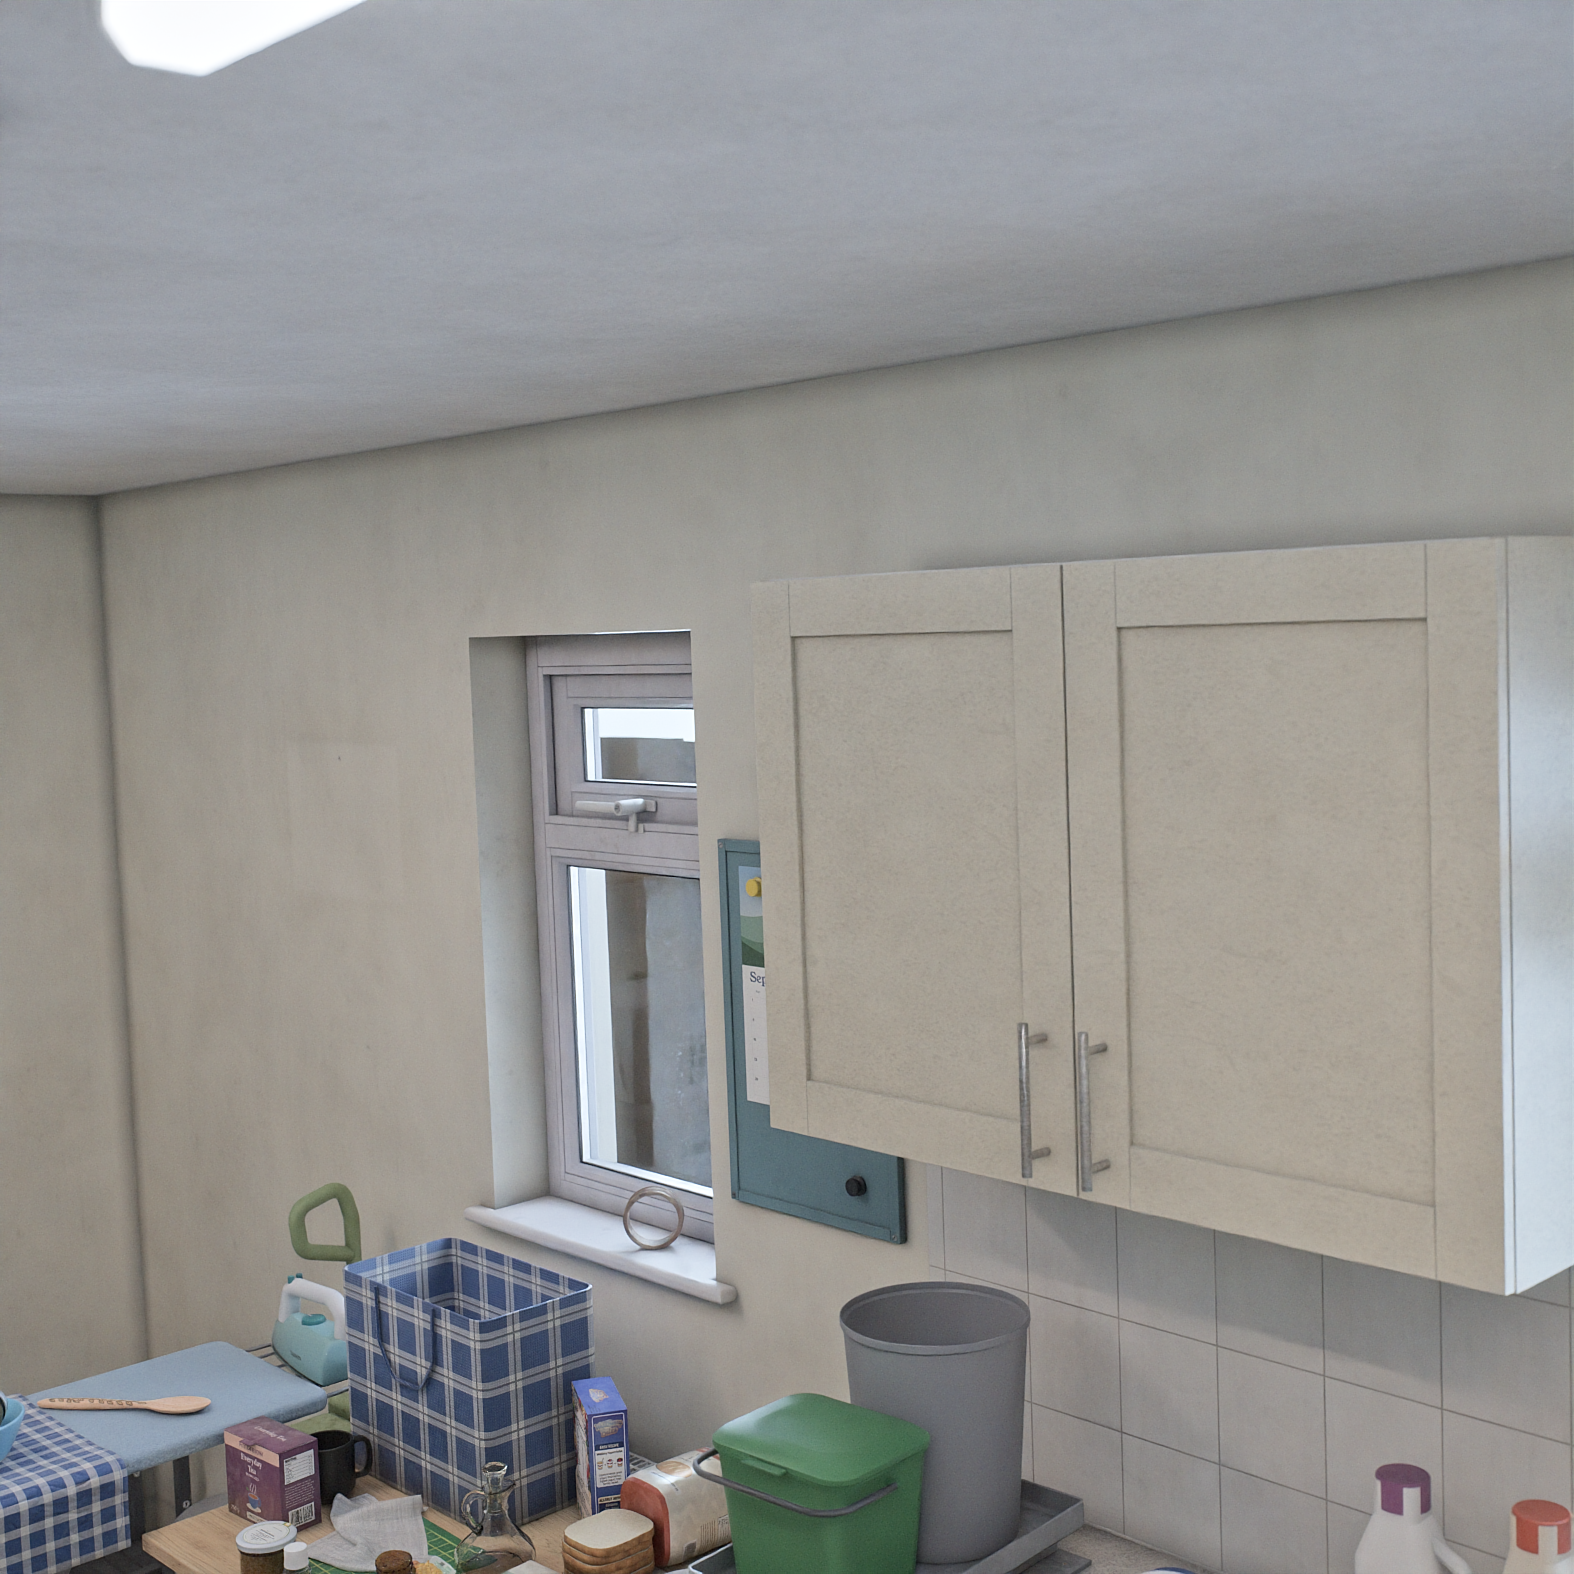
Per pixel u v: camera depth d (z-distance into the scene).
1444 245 1.978
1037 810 2.227
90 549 4.584
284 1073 4.153
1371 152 1.557
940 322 2.371
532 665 3.628
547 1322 3.072
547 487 3.360
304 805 4.015
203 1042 4.404
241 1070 4.287
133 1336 4.702
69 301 2.011
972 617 2.276
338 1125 4.009
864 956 2.451
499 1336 3.011
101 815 4.617
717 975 3.134
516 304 2.130
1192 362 2.417
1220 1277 2.473
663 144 1.448
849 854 2.457
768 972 2.569
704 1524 2.908
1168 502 2.457
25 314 2.080
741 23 1.163
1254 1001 2.047
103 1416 3.232
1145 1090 2.156
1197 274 2.097
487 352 2.485
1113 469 2.513
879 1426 2.380
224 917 4.293
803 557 2.927
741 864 3.057
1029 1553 2.470
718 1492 2.926
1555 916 1.908
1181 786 2.093
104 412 2.971
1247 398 2.365
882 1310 2.637
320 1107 4.056
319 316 2.161
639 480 3.185
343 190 1.558
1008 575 2.233
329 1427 3.773
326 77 1.243
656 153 1.474
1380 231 1.890
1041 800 2.222
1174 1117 2.131
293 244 1.764
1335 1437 2.370
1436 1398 2.270
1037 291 2.169
